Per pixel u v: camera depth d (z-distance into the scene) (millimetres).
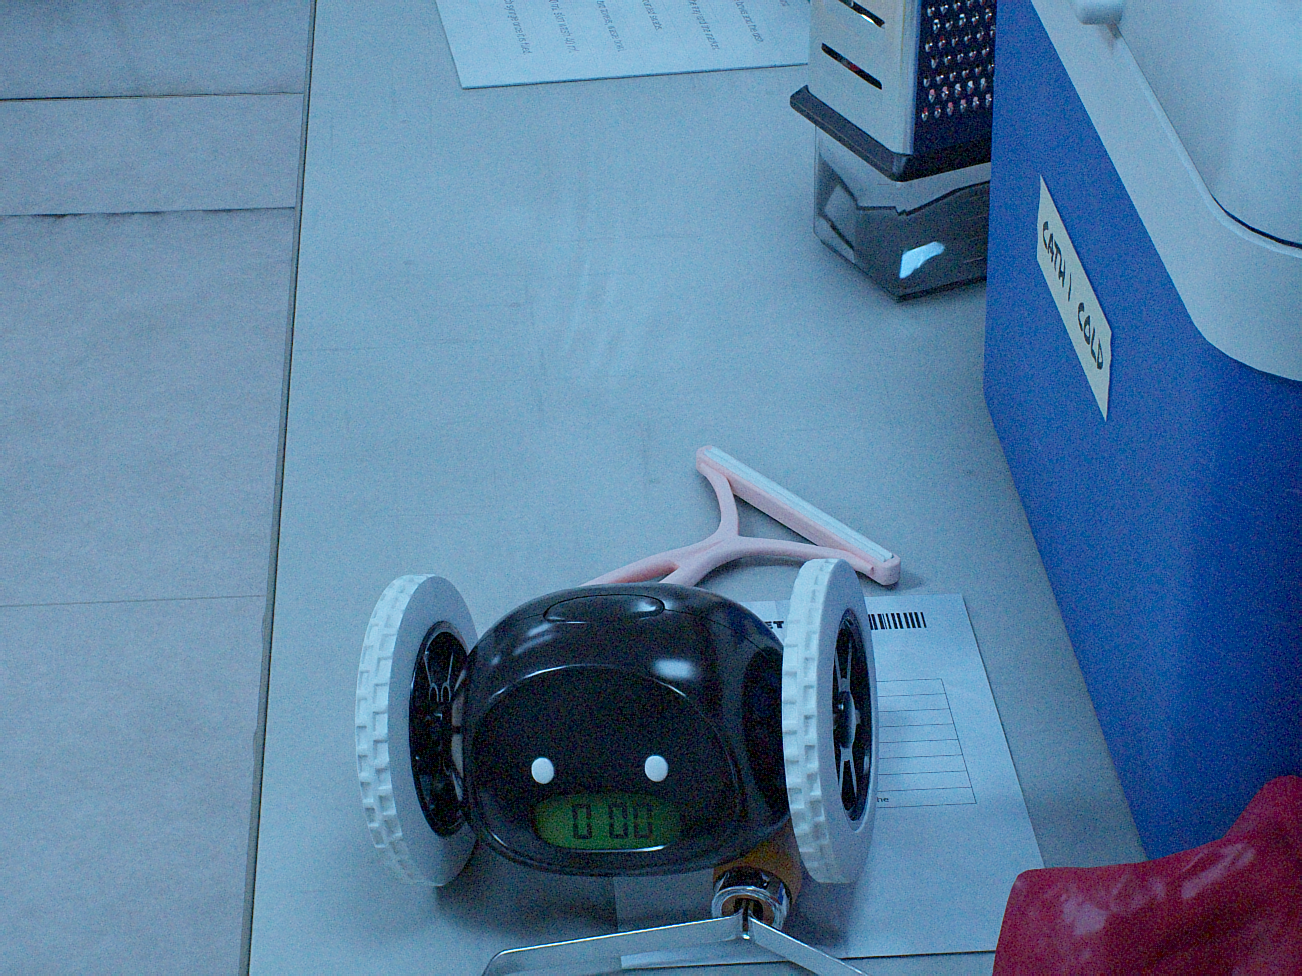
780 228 1169
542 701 755
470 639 822
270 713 879
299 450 1015
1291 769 756
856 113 1087
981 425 1031
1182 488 743
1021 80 930
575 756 756
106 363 2905
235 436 2780
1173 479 752
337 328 1094
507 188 1201
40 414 2816
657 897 802
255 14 3712
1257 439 706
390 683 758
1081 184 846
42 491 2691
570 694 753
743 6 1372
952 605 929
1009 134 958
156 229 3169
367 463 1007
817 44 1101
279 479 999
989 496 989
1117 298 806
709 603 768
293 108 3456
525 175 1212
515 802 764
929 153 1069
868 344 1084
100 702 2400
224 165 3316
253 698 2405
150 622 2503
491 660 764
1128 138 775
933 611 926
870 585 941
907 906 799
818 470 1004
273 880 810
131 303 3018
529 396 1049
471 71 1304
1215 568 735
